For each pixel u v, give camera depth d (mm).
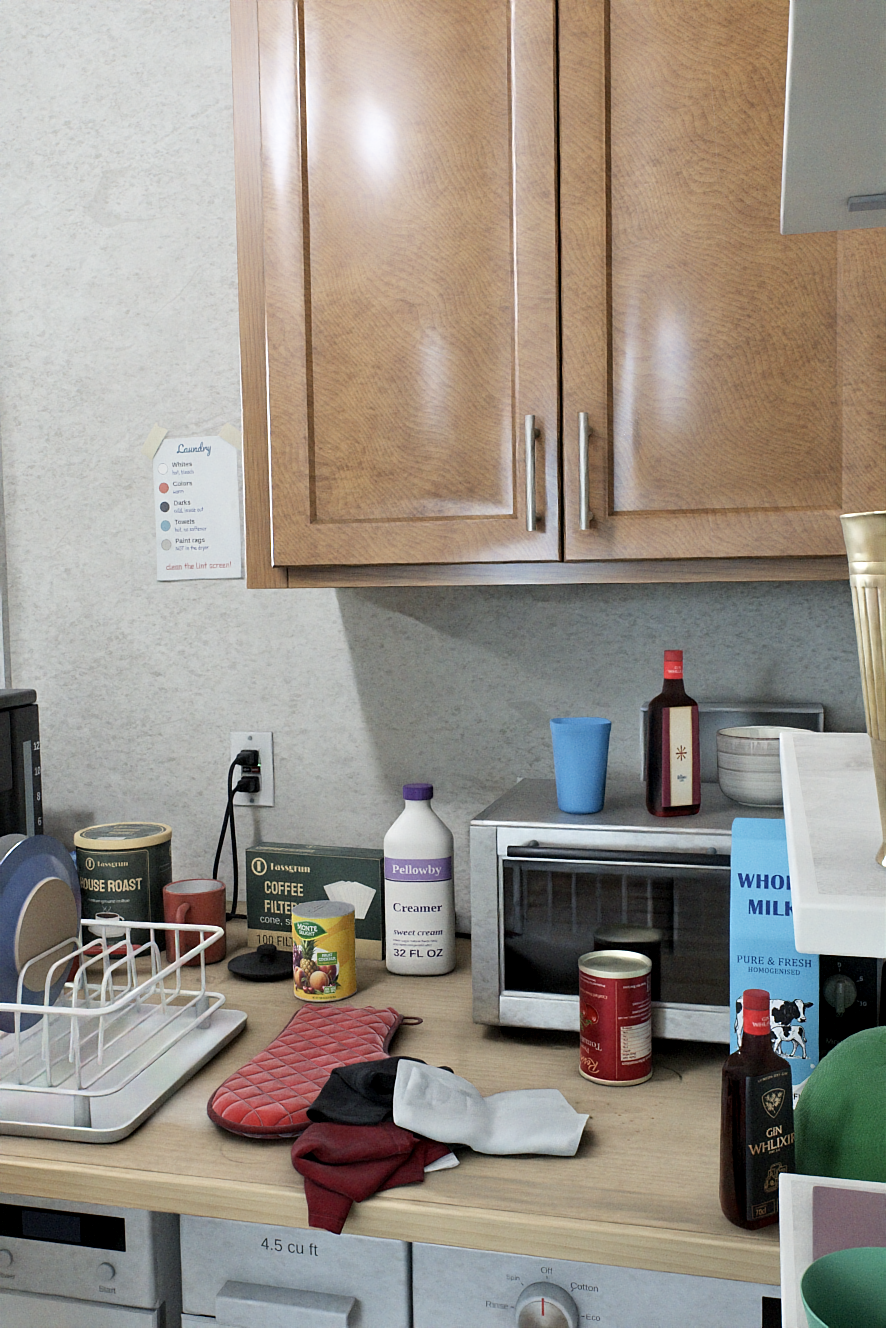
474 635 1821
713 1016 1265
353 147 1455
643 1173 1042
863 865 481
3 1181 1086
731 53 1345
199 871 1958
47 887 1272
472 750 1834
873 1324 699
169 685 1947
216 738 1934
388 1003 1466
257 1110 1116
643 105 1372
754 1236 941
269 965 1572
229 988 1529
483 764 1832
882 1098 975
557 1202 997
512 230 1418
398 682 1855
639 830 1282
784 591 1709
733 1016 1164
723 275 1364
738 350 1365
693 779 1329
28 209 1948
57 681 1995
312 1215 991
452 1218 986
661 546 1399
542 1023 1313
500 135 1419
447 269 1438
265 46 1470
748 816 1326
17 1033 1139
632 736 1775
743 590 1723
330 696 1883
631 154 1382
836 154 688
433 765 1851
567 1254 964
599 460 1409
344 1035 1292
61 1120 1157
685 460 1388
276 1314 1070
